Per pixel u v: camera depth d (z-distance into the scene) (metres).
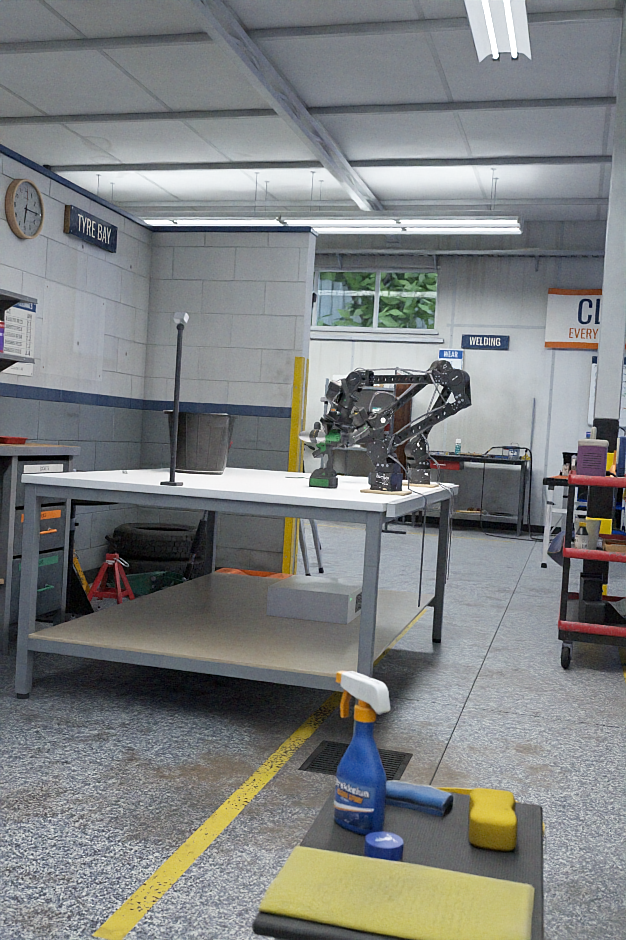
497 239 11.438
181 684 3.705
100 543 5.990
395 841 1.337
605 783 2.889
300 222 9.885
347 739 3.155
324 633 3.694
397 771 2.881
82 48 6.783
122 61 7.136
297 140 8.782
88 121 8.418
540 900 1.234
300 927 1.129
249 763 2.871
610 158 8.682
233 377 6.268
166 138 8.967
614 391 5.686
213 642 3.422
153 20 6.383
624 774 2.981
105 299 5.840
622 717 3.623
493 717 3.515
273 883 1.210
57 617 4.442
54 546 4.343
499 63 6.745
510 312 11.412
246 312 6.237
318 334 12.049
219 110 8.091
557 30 6.164
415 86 7.274
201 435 4.110
